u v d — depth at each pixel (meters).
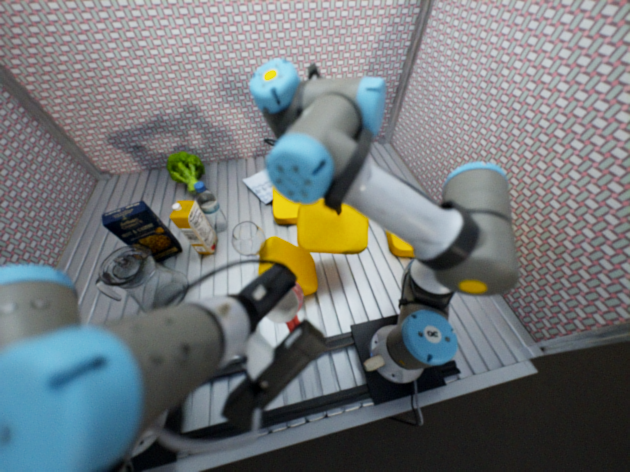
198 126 0.905
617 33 0.378
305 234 0.537
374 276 0.712
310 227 0.543
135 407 0.096
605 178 0.423
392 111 1.021
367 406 0.523
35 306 0.164
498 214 0.239
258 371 0.217
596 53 0.406
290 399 0.528
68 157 0.848
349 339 0.576
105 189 0.937
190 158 0.870
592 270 0.465
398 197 0.211
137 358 0.104
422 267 0.417
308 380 0.550
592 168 0.438
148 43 0.683
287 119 0.284
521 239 0.594
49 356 0.083
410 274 0.453
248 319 0.218
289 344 0.212
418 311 0.406
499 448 1.069
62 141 0.823
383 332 0.527
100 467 0.090
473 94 0.653
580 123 0.443
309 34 0.749
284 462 1.040
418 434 1.098
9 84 0.668
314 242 0.539
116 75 0.726
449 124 0.757
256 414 0.192
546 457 1.051
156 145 0.929
